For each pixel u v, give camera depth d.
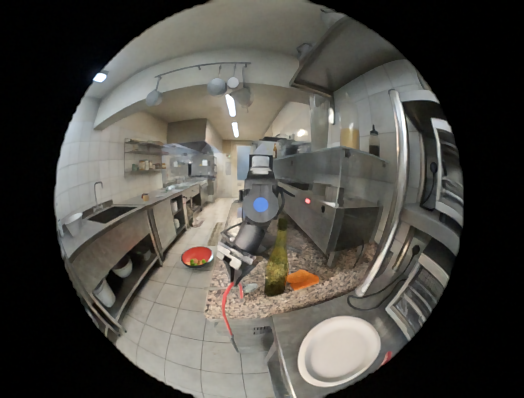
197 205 3.598
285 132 1.928
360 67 0.321
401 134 0.161
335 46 0.245
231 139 4.783
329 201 0.461
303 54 0.404
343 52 0.266
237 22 0.268
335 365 0.084
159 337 0.452
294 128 1.560
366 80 0.372
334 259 0.492
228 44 0.518
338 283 0.319
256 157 0.456
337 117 0.742
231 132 3.772
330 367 0.083
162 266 1.327
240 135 4.179
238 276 0.242
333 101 0.725
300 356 0.133
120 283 0.650
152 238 1.213
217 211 3.639
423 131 0.160
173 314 0.749
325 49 0.296
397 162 0.194
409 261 0.269
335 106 0.731
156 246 1.323
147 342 0.327
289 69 0.687
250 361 0.460
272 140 1.483
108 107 0.458
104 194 0.900
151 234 1.203
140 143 1.474
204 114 2.225
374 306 0.213
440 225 0.071
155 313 0.676
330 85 0.622
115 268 0.727
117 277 0.693
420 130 0.169
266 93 0.846
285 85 0.729
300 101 0.924
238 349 0.444
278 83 0.720
